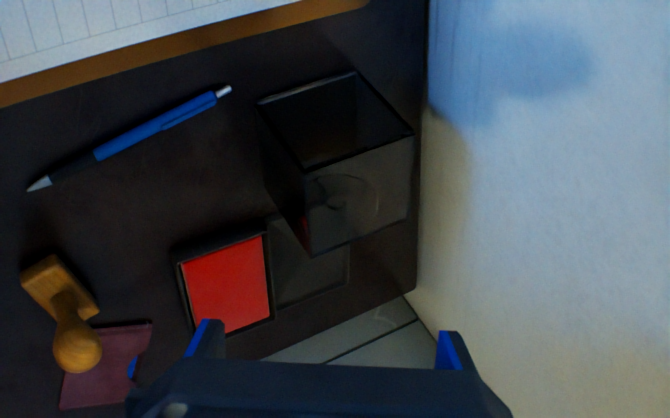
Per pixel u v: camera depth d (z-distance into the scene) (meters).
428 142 0.577
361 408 0.202
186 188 0.492
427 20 0.501
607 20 0.337
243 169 0.505
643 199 0.363
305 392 0.207
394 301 0.771
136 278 0.526
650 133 0.340
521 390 0.590
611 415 0.470
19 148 0.410
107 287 0.518
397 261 0.668
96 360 0.451
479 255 0.570
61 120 0.412
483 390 0.217
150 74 0.421
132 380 0.595
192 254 0.517
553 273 0.475
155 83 0.426
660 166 0.342
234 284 0.559
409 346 0.732
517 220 0.494
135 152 0.452
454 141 0.535
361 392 0.209
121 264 0.509
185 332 0.593
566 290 0.468
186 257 0.515
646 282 0.386
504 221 0.511
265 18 0.429
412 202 0.620
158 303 0.554
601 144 0.379
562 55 0.380
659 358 0.398
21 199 0.434
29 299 0.489
